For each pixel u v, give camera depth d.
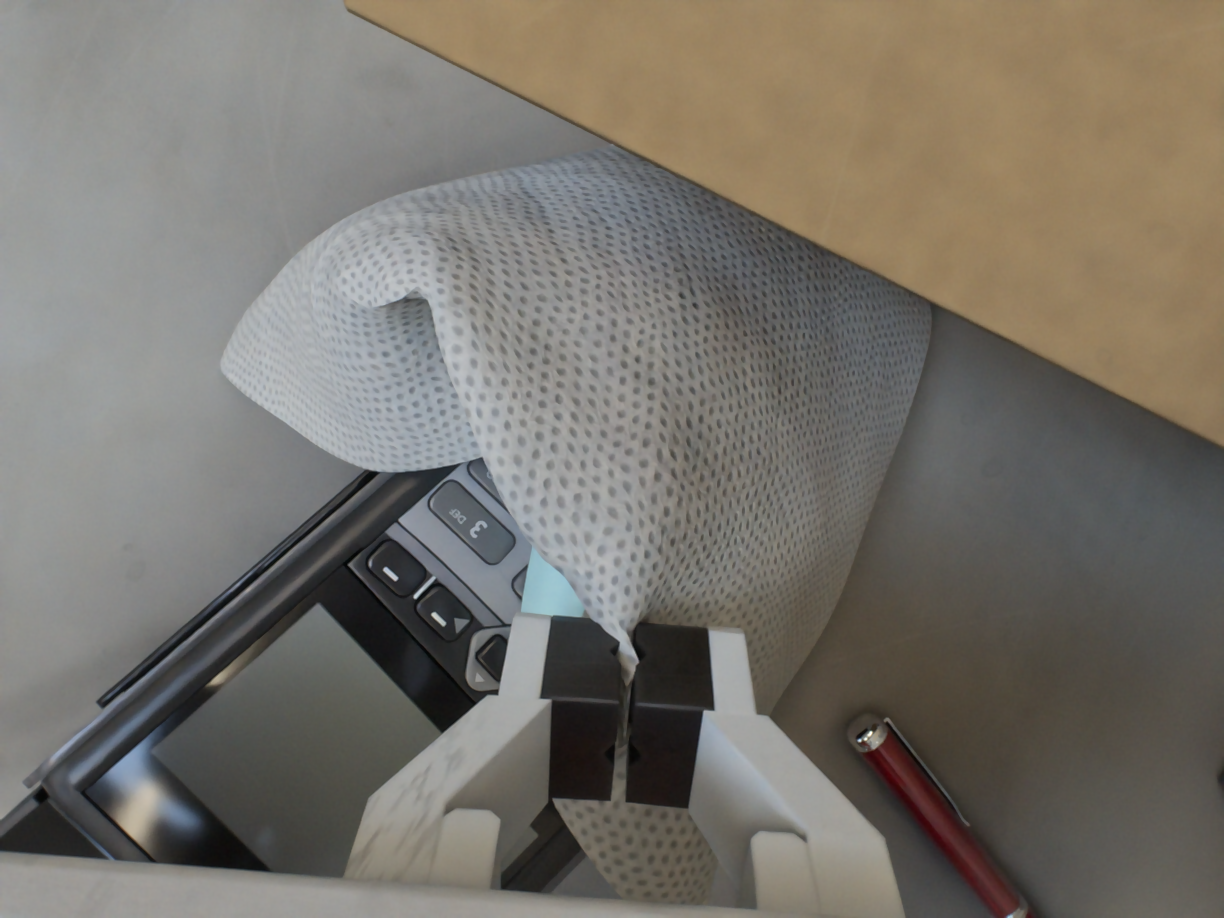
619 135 0.111
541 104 0.111
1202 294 0.114
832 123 0.109
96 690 0.217
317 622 0.157
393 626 0.160
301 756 0.156
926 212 0.112
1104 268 0.113
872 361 0.182
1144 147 0.107
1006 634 0.230
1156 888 0.243
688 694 0.109
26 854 0.078
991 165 0.109
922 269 0.115
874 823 0.235
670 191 0.153
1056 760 0.236
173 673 0.151
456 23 0.107
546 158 0.207
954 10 0.103
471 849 0.088
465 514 0.164
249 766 0.154
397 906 0.075
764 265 0.154
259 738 0.154
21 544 0.211
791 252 0.161
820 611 0.184
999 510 0.225
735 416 0.136
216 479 0.212
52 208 0.201
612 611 0.117
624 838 0.131
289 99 0.201
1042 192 0.110
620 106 0.110
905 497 0.223
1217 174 0.108
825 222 0.114
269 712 0.154
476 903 0.076
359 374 0.140
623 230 0.140
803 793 0.096
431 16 0.107
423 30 0.108
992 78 0.106
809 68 0.106
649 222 0.144
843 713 0.230
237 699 0.153
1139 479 0.227
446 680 0.162
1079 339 0.117
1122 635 0.232
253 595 0.155
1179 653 0.234
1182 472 0.227
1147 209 0.110
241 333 0.198
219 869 0.078
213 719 0.152
